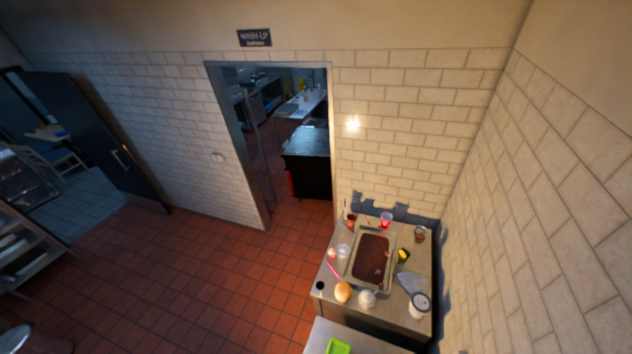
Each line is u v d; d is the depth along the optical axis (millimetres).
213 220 3342
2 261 2344
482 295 926
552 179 642
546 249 614
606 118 505
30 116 5023
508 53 1106
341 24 1273
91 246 3127
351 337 1356
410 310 1348
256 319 2261
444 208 1823
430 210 1885
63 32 2071
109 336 2236
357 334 1366
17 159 3568
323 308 1609
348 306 1435
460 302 1142
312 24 1323
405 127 1516
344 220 1981
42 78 2331
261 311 2316
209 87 1882
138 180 3079
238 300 2418
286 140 4613
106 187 4171
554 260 579
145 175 3325
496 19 1047
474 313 967
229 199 2916
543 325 575
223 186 2770
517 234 761
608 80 519
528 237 701
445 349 1228
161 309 2402
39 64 2511
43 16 2032
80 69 2318
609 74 519
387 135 1597
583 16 640
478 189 1184
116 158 2759
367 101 1495
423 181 1732
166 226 3316
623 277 410
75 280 2740
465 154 1490
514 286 725
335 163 1924
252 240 3012
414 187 1796
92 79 2352
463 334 1037
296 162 2954
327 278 1587
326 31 1321
